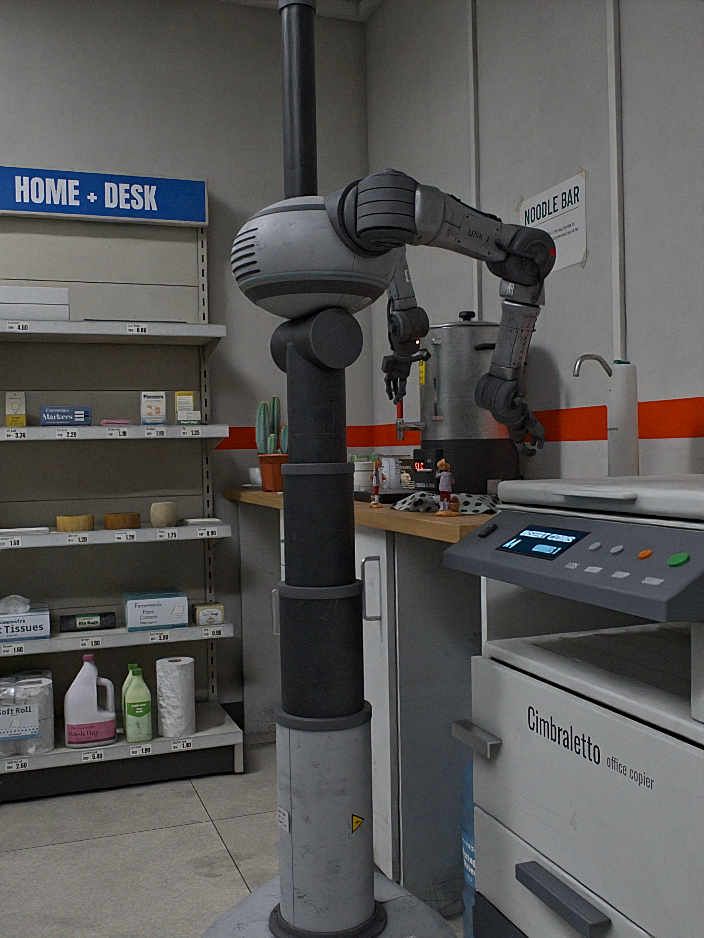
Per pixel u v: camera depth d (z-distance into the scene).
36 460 3.006
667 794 1.012
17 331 2.695
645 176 1.943
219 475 3.269
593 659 1.318
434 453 2.241
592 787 1.147
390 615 1.920
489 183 2.581
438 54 2.861
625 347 2.023
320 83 3.377
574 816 1.186
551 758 1.236
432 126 2.917
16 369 2.981
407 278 1.721
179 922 1.956
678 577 0.955
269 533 3.291
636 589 0.978
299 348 1.384
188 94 3.212
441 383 2.244
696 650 1.007
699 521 1.068
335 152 3.401
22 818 2.537
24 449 2.992
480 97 2.614
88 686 2.721
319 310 1.378
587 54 2.124
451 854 1.964
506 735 1.350
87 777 2.715
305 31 1.387
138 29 3.150
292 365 1.401
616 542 1.115
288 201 1.352
